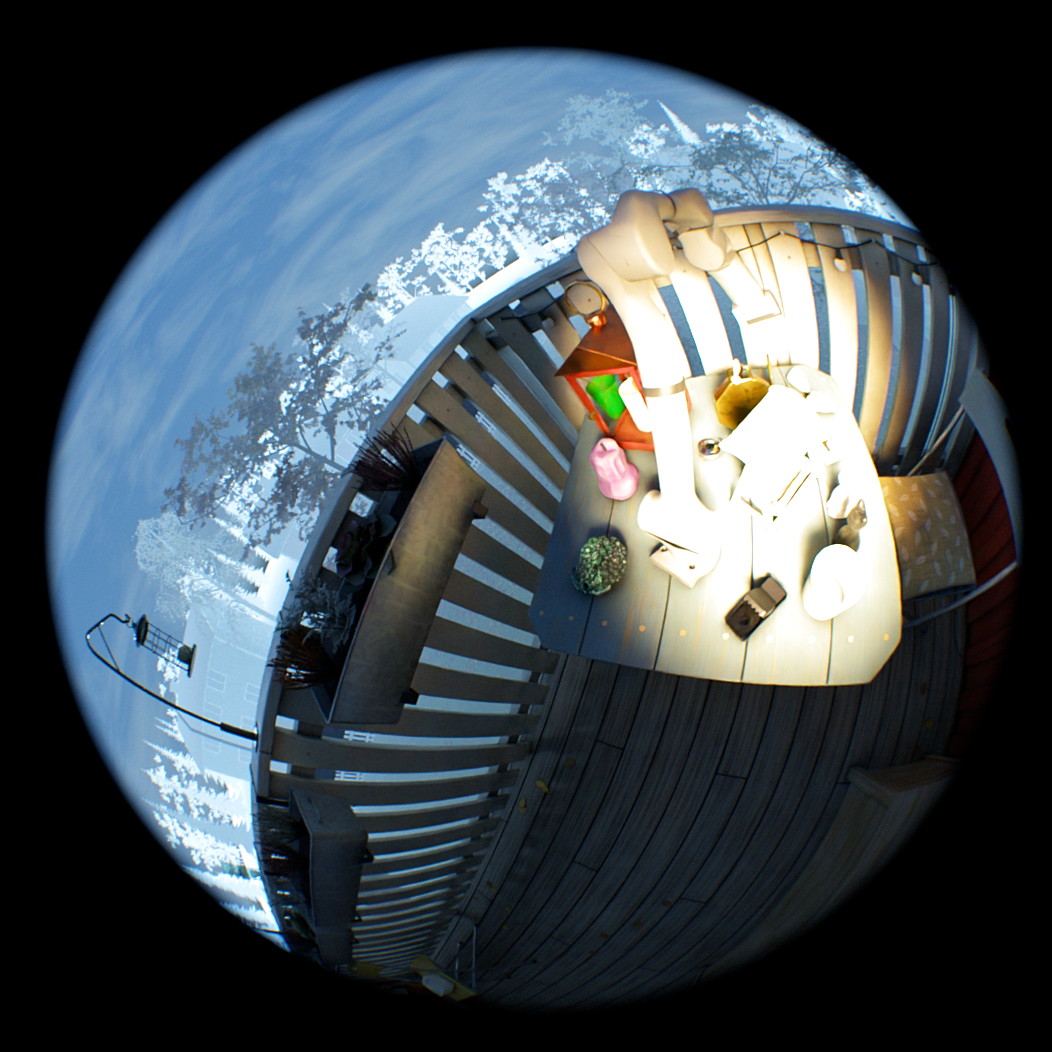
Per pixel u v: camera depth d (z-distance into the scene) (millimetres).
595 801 850
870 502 284
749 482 386
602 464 548
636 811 747
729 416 483
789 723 620
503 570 976
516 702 1024
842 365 450
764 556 389
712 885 371
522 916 558
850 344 379
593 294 645
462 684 837
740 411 463
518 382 1014
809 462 349
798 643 299
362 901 333
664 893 439
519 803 988
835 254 201
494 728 934
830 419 376
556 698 1195
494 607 945
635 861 604
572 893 594
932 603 356
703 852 502
